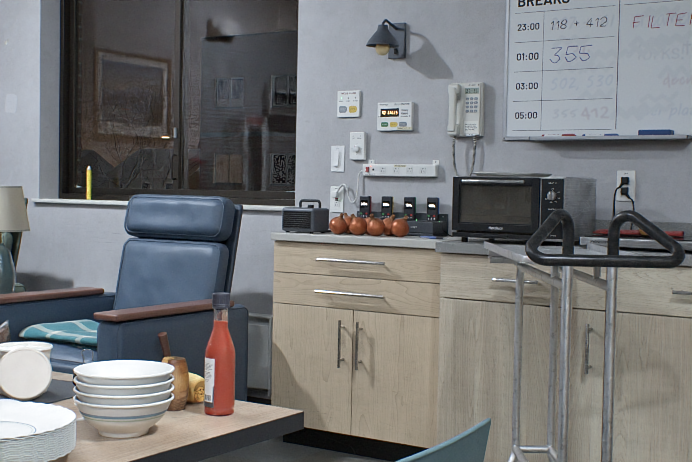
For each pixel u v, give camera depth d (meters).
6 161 5.933
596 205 4.101
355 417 4.269
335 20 4.730
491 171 4.336
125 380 1.441
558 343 3.668
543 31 4.189
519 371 3.427
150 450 1.412
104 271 5.540
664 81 3.938
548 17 4.177
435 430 4.073
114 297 4.795
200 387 1.707
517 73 4.252
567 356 2.695
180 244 4.605
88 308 4.656
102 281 5.550
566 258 2.511
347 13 4.695
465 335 3.861
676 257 2.516
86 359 3.944
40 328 4.302
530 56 4.221
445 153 4.448
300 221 4.424
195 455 1.462
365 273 4.228
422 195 4.512
